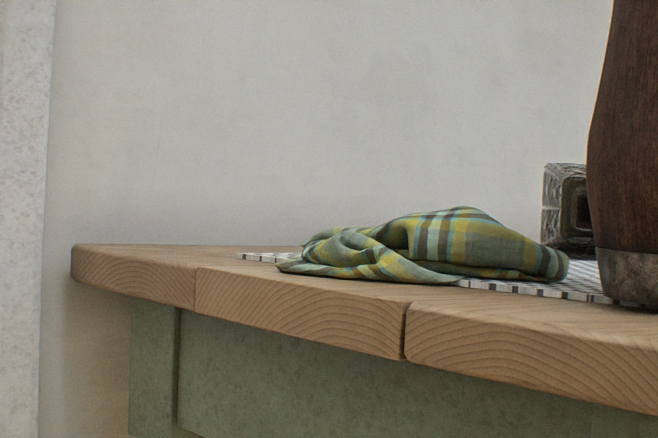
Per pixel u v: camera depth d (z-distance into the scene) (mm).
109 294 861
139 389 802
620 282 519
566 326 444
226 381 717
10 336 793
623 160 505
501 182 1101
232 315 637
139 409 802
